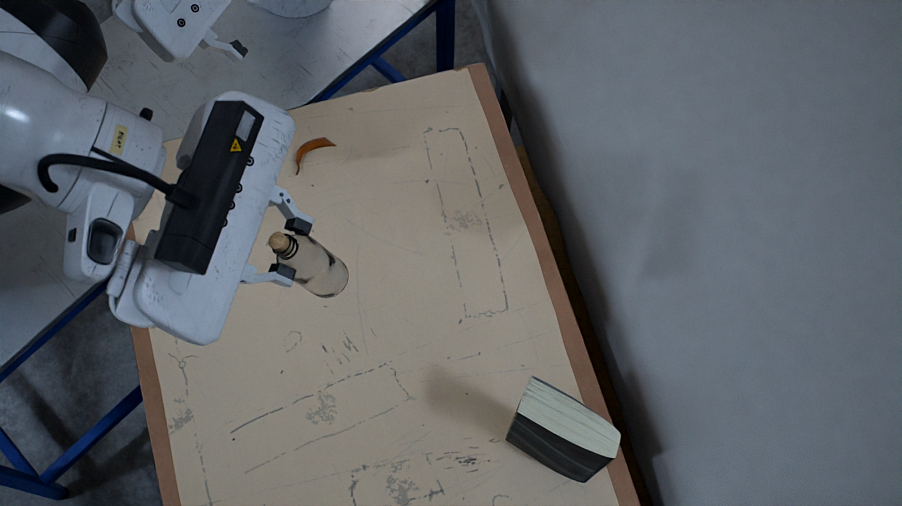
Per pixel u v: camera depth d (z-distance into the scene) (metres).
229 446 1.060
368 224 1.165
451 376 1.094
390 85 1.240
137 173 0.563
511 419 1.076
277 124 0.710
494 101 1.232
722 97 1.217
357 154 1.201
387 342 1.109
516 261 1.149
